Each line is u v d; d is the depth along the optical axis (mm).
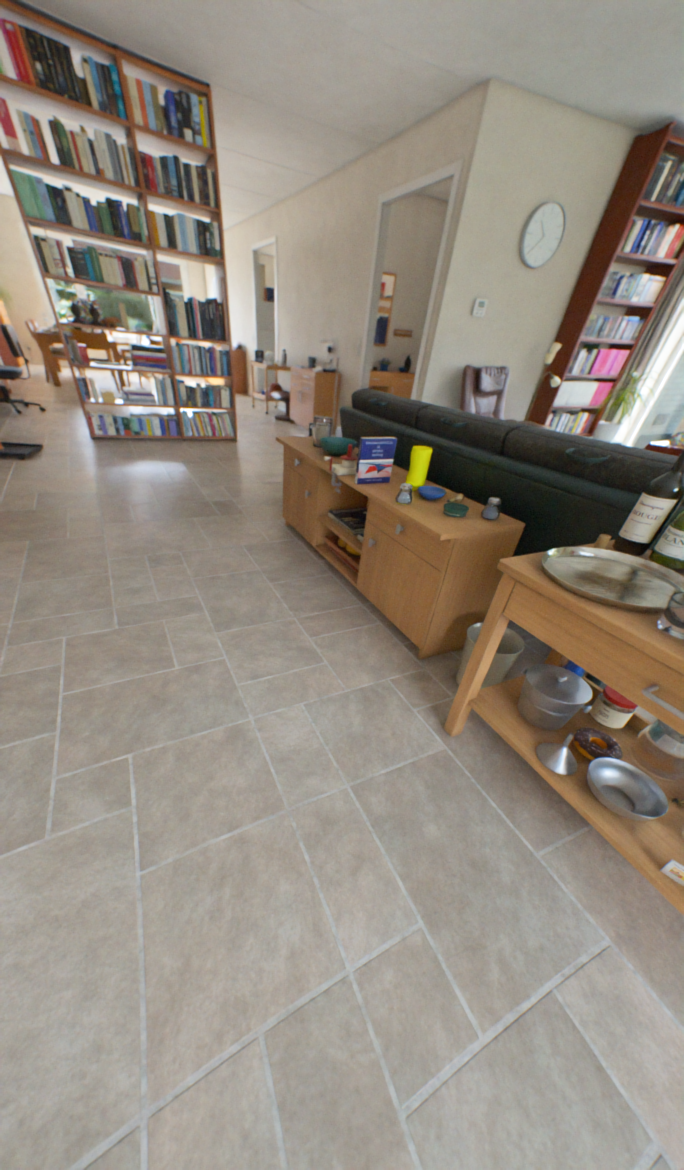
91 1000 805
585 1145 734
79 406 5707
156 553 2272
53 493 2909
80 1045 766
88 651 1559
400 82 3143
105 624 1704
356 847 1032
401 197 3888
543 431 1511
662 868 884
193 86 3403
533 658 1724
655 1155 739
